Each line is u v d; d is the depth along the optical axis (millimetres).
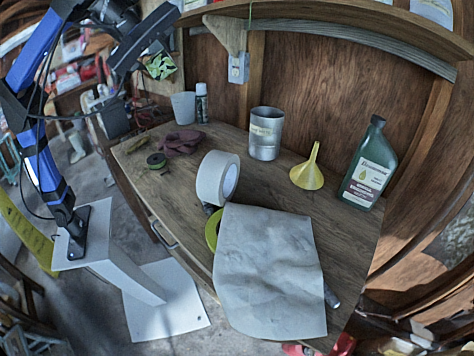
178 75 807
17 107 110
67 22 112
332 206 427
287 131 696
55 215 268
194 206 409
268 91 658
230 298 261
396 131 420
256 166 537
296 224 361
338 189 477
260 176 503
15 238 648
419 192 432
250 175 504
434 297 308
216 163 349
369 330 687
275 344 701
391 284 644
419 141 324
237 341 712
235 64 539
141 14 748
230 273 287
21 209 1012
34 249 578
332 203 435
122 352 516
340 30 309
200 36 711
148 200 410
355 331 704
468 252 221
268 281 283
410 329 541
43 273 666
